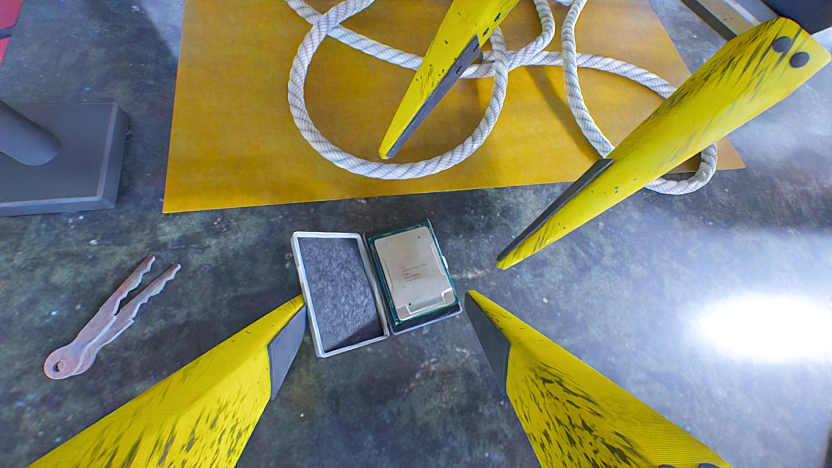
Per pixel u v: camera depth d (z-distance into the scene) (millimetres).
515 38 256
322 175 187
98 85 188
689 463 53
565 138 226
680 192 218
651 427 61
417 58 220
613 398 71
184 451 59
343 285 153
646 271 199
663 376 176
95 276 152
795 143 263
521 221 198
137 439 56
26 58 187
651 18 294
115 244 158
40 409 132
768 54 99
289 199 179
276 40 218
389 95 216
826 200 245
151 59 199
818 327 203
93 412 134
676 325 188
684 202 223
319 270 147
